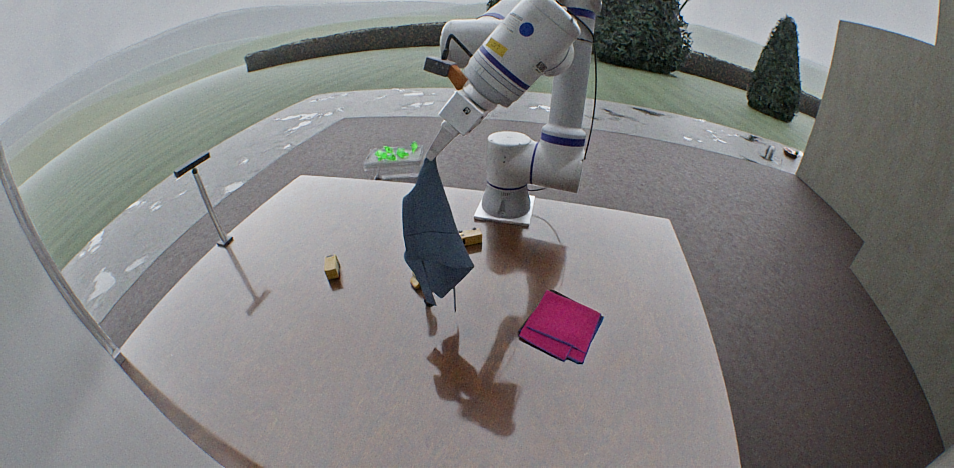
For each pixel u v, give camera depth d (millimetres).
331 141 4237
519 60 402
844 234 2769
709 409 620
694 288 952
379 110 5522
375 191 1407
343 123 4962
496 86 428
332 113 5586
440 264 676
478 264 1031
